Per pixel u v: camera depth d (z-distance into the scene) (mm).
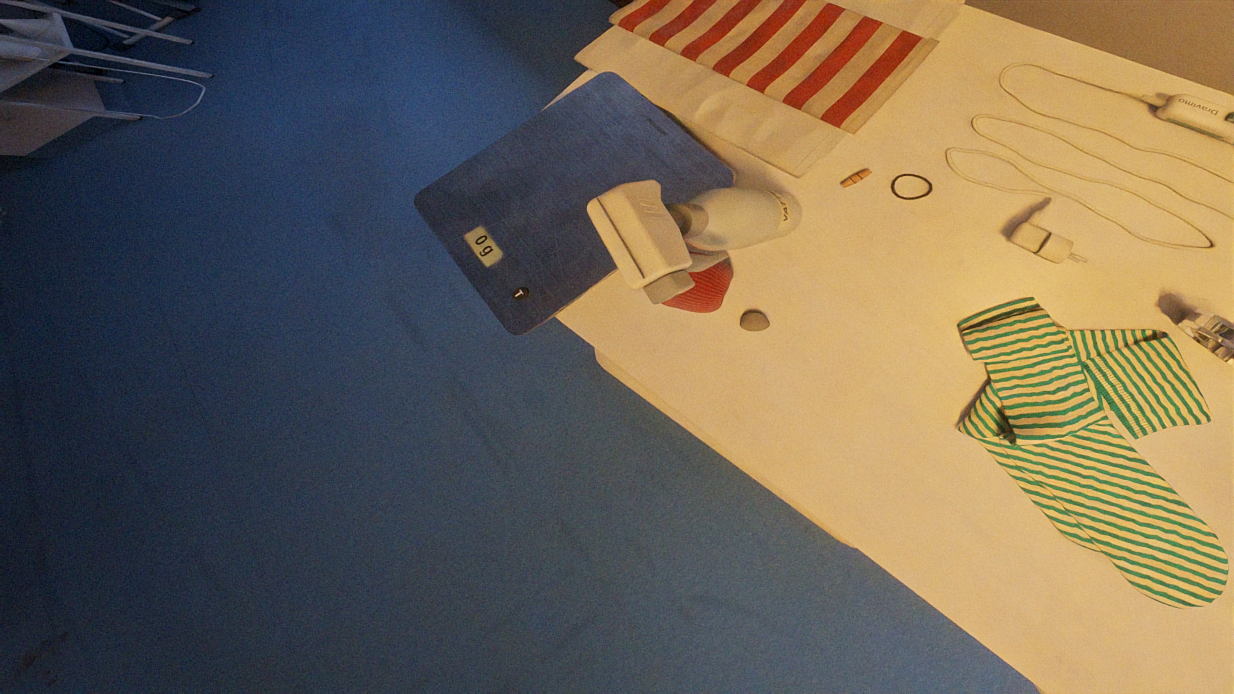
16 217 1629
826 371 338
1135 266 337
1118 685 258
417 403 1191
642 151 394
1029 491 294
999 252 353
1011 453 301
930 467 308
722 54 421
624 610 968
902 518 299
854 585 933
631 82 427
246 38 1825
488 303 361
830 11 423
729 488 1026
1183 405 294
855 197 385
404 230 1392
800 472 317
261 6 1888
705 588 964
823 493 310
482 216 392
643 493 1045
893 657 884
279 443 1200
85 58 1916
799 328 352
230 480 1181
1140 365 309
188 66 1809
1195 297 324
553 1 1673
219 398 1269
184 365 1322
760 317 349
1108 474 290
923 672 871
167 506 1178
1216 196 347
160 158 1642
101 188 1626
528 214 386
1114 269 338
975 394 320
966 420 307
